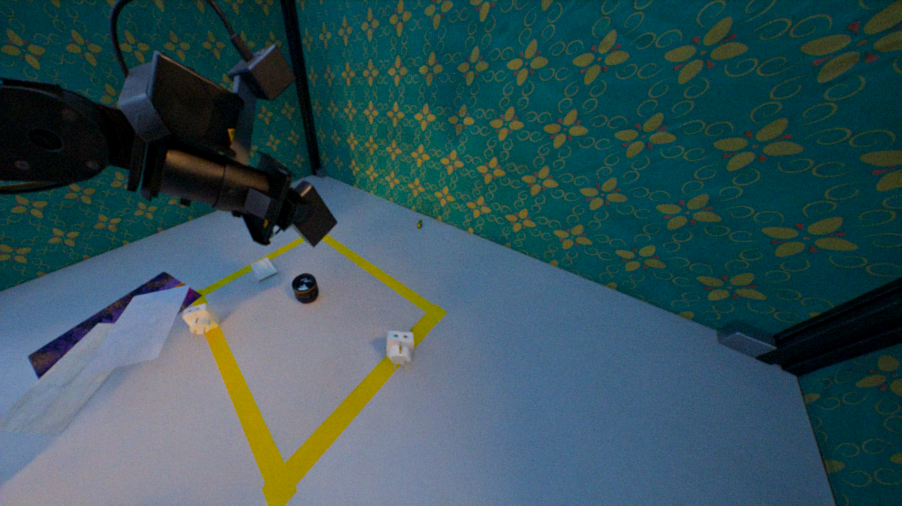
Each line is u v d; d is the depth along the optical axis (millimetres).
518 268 590
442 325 481
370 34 662
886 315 291
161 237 843
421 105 648
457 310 507
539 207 551
